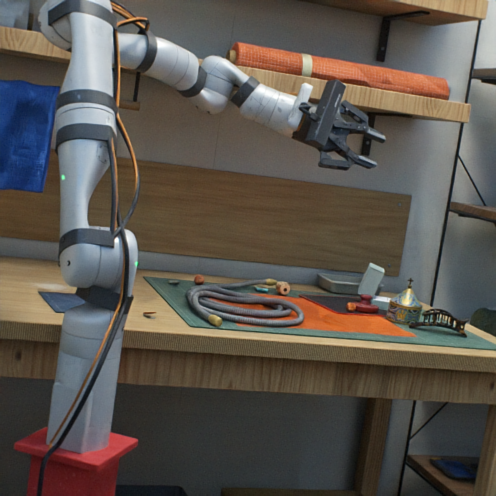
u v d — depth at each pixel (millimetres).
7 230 2027
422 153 2285
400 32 2220
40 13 1543
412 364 1680
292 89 1910
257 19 2117
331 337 1678
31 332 1476
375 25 2200
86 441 1403
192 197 2133
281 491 2157
